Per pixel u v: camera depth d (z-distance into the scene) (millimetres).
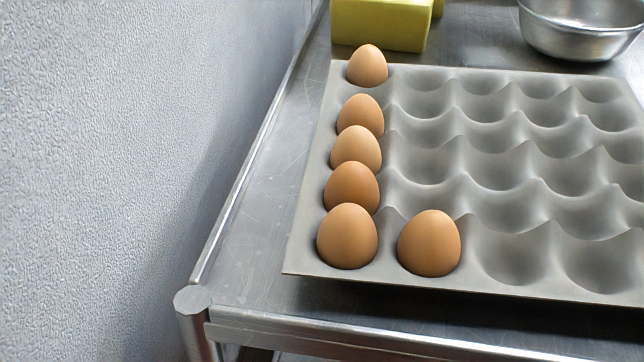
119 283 404
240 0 607
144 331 457
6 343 289
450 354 338
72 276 343
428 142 504
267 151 509
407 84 574
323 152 459
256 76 706
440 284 355
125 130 387
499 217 428
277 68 814
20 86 277
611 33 591
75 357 357
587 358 345
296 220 399
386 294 382
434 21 734
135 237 421
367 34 661
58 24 301
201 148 540
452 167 451
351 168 394
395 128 490
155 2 410
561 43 617
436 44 681
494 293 350
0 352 285
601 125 527
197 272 378
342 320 365
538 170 453
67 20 309
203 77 524
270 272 397
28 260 299
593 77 565
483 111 536
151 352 477
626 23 670
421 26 639
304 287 386
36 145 294
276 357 714
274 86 809
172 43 447
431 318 367
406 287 387
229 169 638
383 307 374
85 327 365
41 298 314
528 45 681
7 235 280
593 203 417
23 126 283
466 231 382
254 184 472
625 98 528
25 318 302
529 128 491
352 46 676
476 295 382
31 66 283
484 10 764
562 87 547
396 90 532
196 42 497
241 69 640
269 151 509
